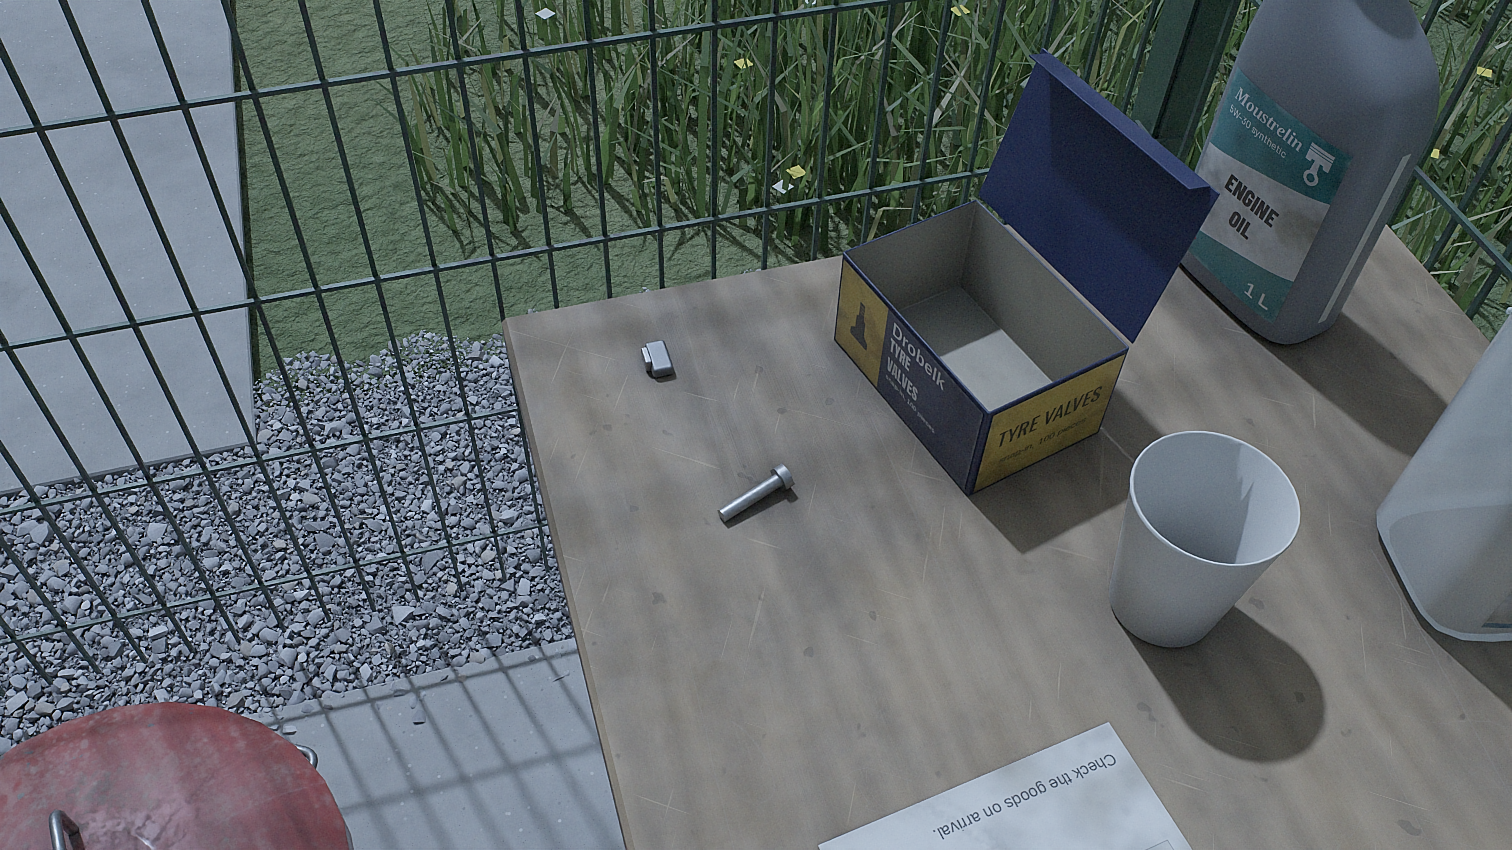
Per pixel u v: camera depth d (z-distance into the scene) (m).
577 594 0.631
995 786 0.572
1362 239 0.691
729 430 0.699
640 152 2.012
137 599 1.522
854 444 0.696
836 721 0.592
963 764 0.580
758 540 0.654
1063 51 2.119
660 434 0.696
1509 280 1.923
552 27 2.189
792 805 0.566
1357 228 0.680
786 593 0.635
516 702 1.449
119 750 0.927
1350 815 0.569
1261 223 0.713
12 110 2.088
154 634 1.487
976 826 0.560
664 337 0.742
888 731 0.589
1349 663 0.618
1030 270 0.702
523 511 1.620
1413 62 0.625
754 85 2.064
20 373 1.071
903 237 0.710
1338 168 0.655
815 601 0.632
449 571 1.563
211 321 1.801
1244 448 0.588
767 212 1.174
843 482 0.679
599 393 0.713
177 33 2.235
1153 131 1.253
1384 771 0.583
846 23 2.301
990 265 0.735
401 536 1.596
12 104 2.098
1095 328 0.671
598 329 0.744
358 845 1.339
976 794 0.570
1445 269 1.958
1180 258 0.617
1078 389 0.654
